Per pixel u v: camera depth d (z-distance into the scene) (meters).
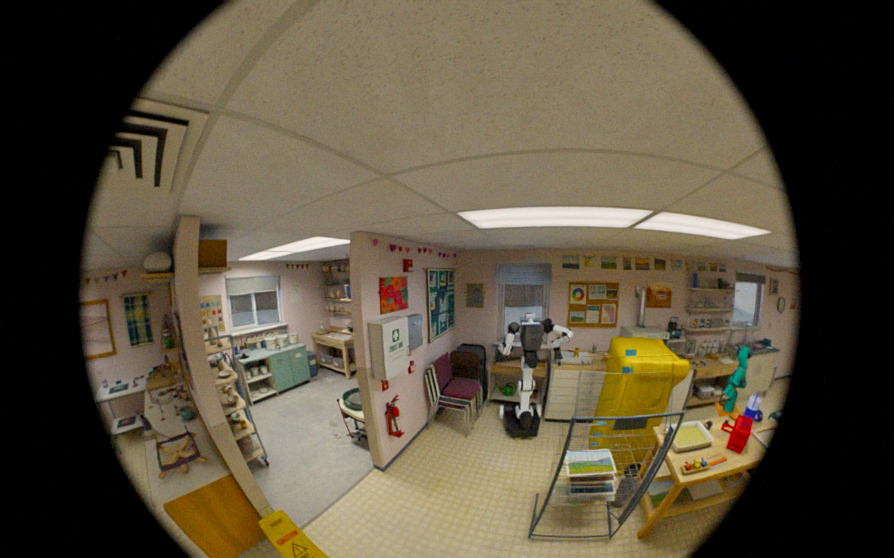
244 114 0.274
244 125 0.308
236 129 0.308
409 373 2.471
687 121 0.215
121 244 0.542
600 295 2.925
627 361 1.482
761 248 0.729
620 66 0.180
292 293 4.207
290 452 2.008
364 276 1.851
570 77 0.252
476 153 0.615
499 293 3.635
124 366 1.014
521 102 0.359
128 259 0.915
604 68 0.201
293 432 2.402
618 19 0.094
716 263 1.917
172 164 0.269
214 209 0.721
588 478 1.117
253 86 0.213
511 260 3.387
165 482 0.376
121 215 0.308
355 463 2.062
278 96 0.267
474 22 0.172
